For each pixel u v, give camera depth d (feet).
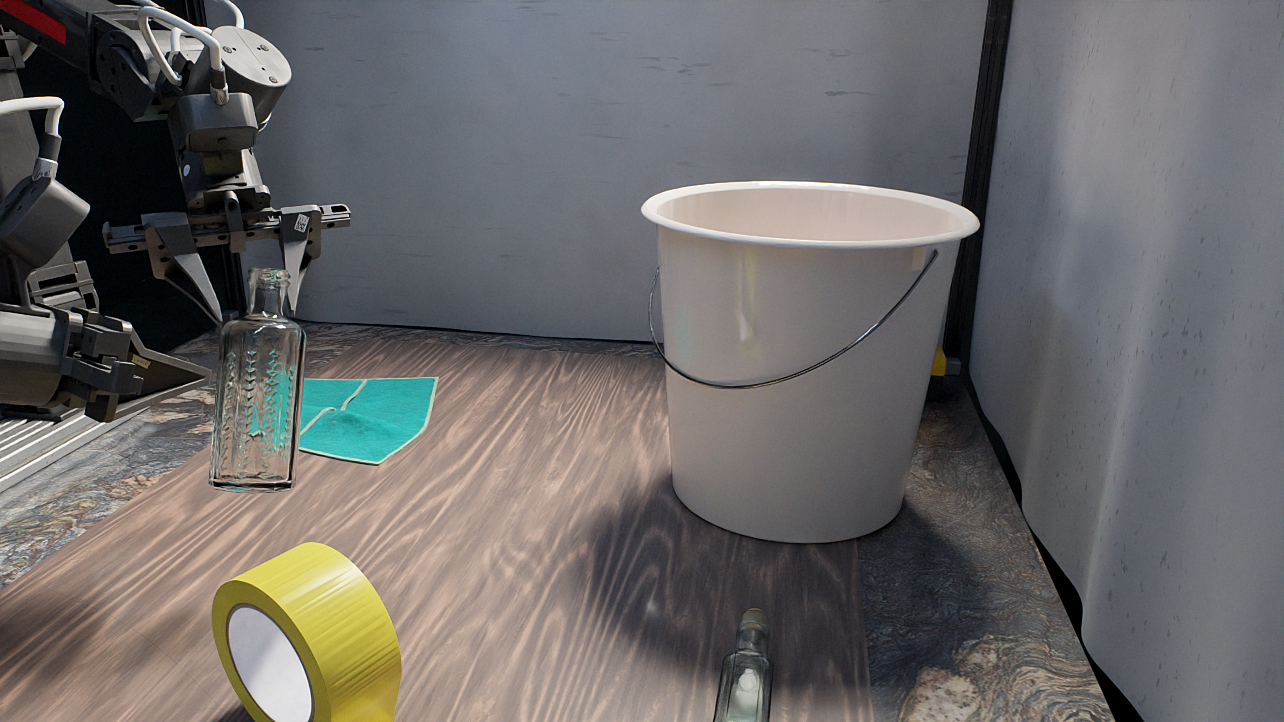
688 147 3.790
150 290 13.632
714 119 3.731
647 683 1.964
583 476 2.868
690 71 3.689
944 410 3.426
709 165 3.796
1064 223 2.538
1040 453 2.566
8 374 1.648
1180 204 1.772
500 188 4.007
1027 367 2.897
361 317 4.337
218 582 2.300
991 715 1.896
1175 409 1.786
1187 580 1.729
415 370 3.735
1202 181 1.707
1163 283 1.821
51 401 1.776
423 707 1.886
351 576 1.728
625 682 1.966
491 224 4.067
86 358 1.770
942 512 2.696
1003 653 2.086
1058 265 2.560
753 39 3.615
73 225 1.702
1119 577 1.966
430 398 3.436
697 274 2.327
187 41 2.428
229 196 2.215
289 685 1.840
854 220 2.892
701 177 3.817
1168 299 1.803
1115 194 2.210
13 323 1.660
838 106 3.639
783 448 2.383
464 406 3.387
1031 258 3.005
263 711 1.784
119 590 2.263
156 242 2.151
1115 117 2.218
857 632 2.139
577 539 2.514
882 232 2.839
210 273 14.602
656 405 3.417
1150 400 1.858
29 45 2.839
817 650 2.075
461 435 3.146
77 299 2.956
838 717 1.873
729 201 2.901
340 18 3.892
